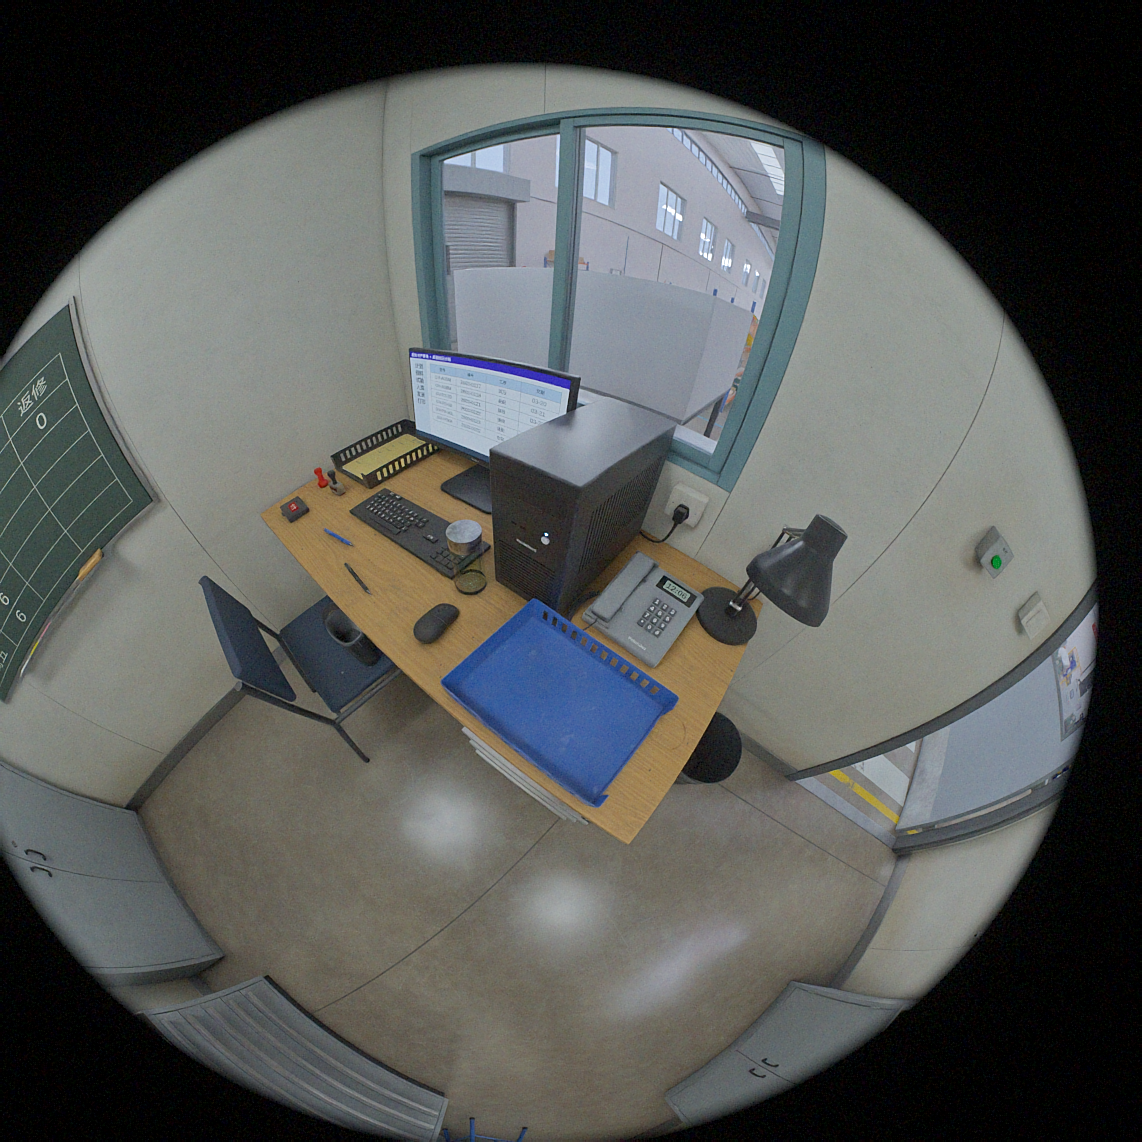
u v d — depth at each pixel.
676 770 0.559
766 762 1.194
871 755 0.722
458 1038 0.499
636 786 0.546
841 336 0.275
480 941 0.824
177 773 1.048
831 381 0.353
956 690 0.393
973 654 0.327
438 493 0.998
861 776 1.080
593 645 0.713
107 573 0.570
